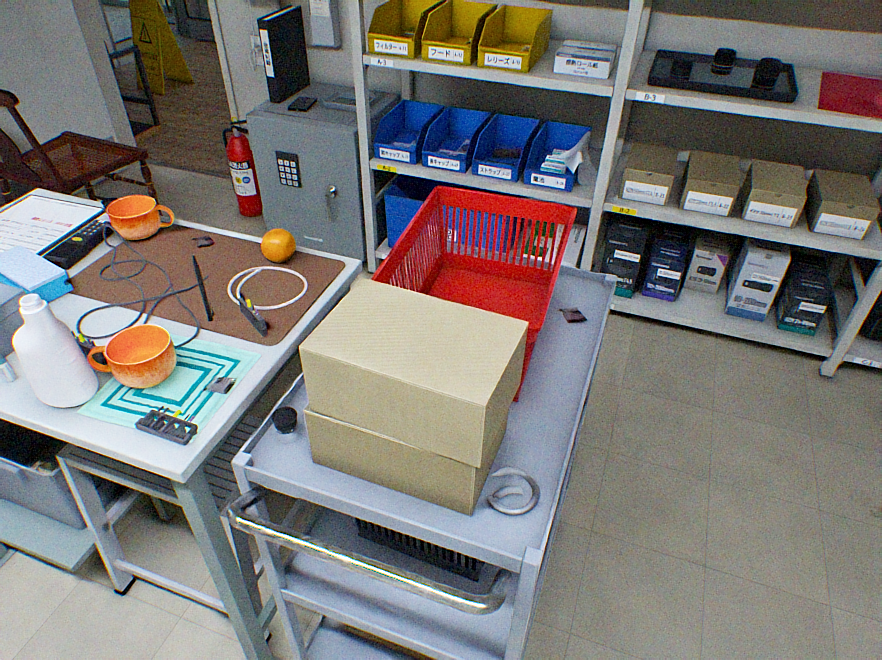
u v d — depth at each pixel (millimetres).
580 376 1036
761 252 2139
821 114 1746
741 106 1804
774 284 2176
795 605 1586
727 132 2278
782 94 1794
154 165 3486
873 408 2119
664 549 1703
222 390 1023
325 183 2506
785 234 1981
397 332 775
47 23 2834
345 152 2384
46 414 984
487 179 2251
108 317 1173
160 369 1003
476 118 2452
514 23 2192
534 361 1063
